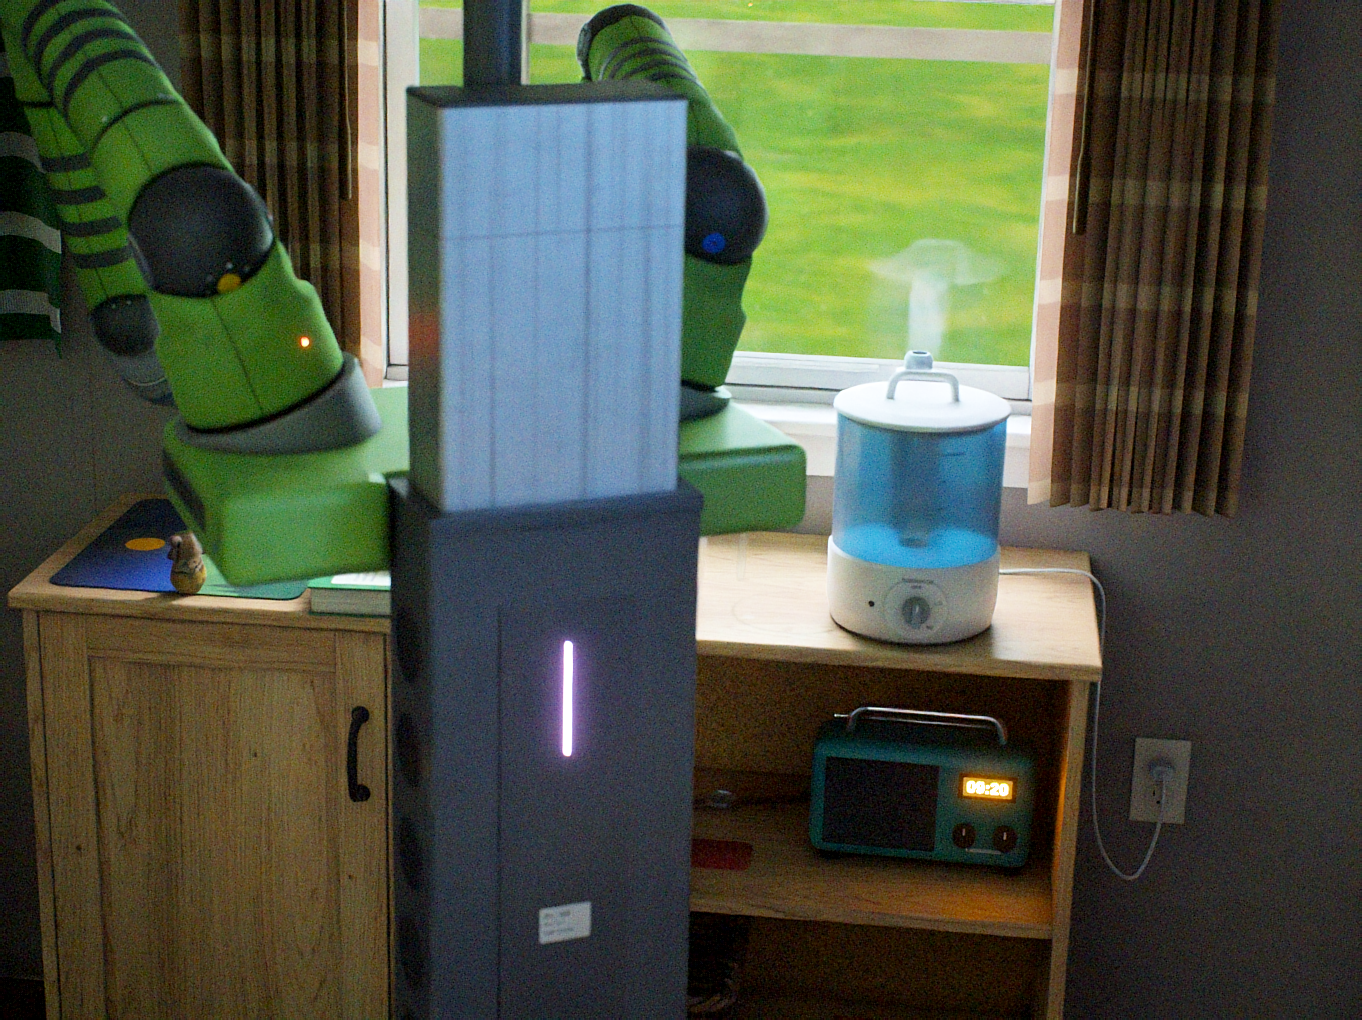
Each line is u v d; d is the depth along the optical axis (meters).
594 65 2.538
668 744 2.083
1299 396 2.886
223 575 1.997
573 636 2.016
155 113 2.107
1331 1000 3.110
